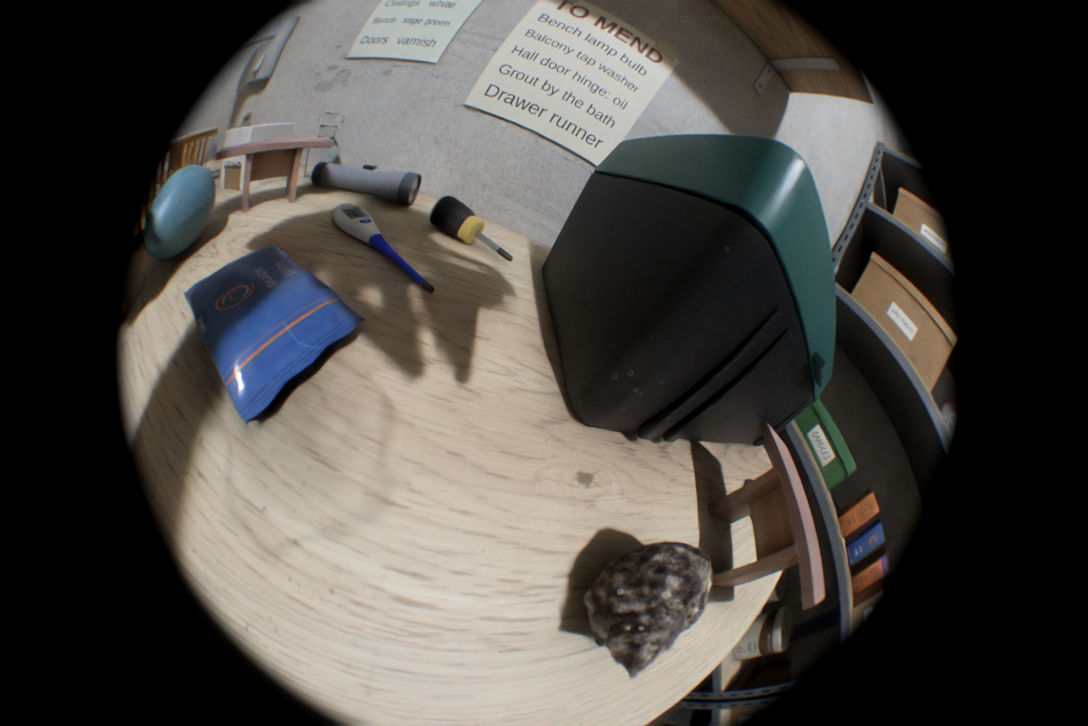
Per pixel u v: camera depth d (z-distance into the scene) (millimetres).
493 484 75
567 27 115
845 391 358
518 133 232
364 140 198
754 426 167
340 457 53
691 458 142
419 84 161
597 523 80
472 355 114
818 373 100
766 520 74
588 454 105
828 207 219
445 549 51
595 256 134
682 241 72
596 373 104
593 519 81
